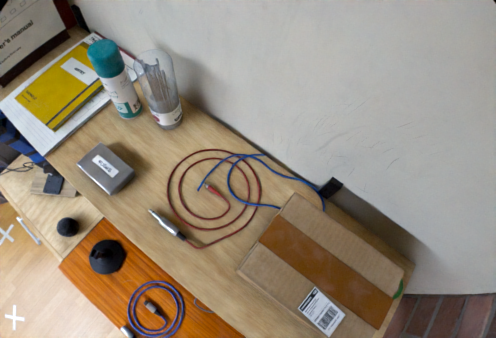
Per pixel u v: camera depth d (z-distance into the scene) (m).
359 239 0.364
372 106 0.296
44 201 0.930
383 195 0.405
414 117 0.270
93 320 1.531
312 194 0.501
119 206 0.451
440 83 0.224
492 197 0.271
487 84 0.195
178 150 0.506
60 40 0.577
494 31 0.161
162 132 0.518
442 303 0.499
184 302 0.859
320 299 0.325
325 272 0.340
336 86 0.307
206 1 0.327
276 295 0.323
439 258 0.429
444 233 0.374
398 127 0.293
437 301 0.519
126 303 0.834
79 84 0.518
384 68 0.251
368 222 0.495
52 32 0.546
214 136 0.528
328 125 0.366
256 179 0.498
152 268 0.889
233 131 0.562
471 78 0.202
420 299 0.576
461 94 0.218
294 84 0.348
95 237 0.905
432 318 0.499
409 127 0.283
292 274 0.335
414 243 0.446
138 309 0.832
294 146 0.459
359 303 0.328
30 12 0.466
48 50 0.566
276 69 0.347
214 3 0.322
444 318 0.465
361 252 0.357
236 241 0.451
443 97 0.232
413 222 0.405
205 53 0.415
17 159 0.979
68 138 0.490
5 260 1.582
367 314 0.323
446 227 0.361
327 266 0.343
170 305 0.850
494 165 0.243
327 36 0.264
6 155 0.948
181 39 0.425
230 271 0.430
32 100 0.491
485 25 0.163
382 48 0.237
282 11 0.273
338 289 0.333
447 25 0.185
